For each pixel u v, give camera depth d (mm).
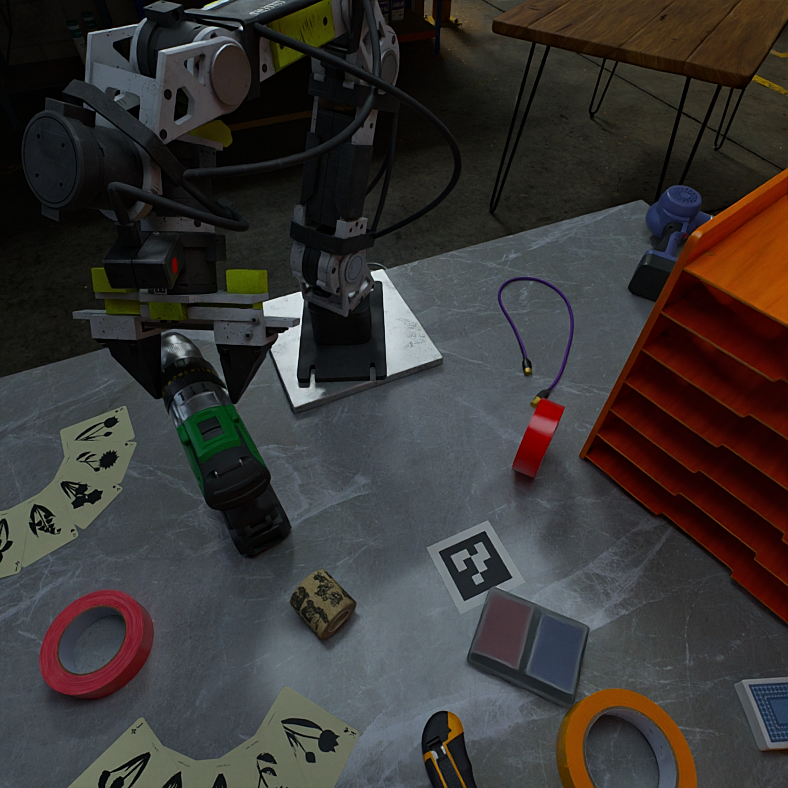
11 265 2069
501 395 756
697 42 1603
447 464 683
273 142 2731
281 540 615
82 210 366
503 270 937
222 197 461
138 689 515
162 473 670
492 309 872
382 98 589
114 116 345
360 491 657
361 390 756
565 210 2352
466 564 599
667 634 553
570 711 494
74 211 361
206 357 797
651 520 635
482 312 867
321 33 464
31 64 2947
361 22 493
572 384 771
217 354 801
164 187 409
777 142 2797
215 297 435
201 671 526
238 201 2372
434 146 2718
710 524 615
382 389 761
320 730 495
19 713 500
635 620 562
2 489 652
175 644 542
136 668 519
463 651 541
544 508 645
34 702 507
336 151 603
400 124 2875
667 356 512
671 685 522
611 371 788
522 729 498
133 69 399
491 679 525
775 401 478
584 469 680
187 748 485
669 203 929
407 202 2378
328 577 550
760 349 450
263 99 3068
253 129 2823
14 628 549
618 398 592
